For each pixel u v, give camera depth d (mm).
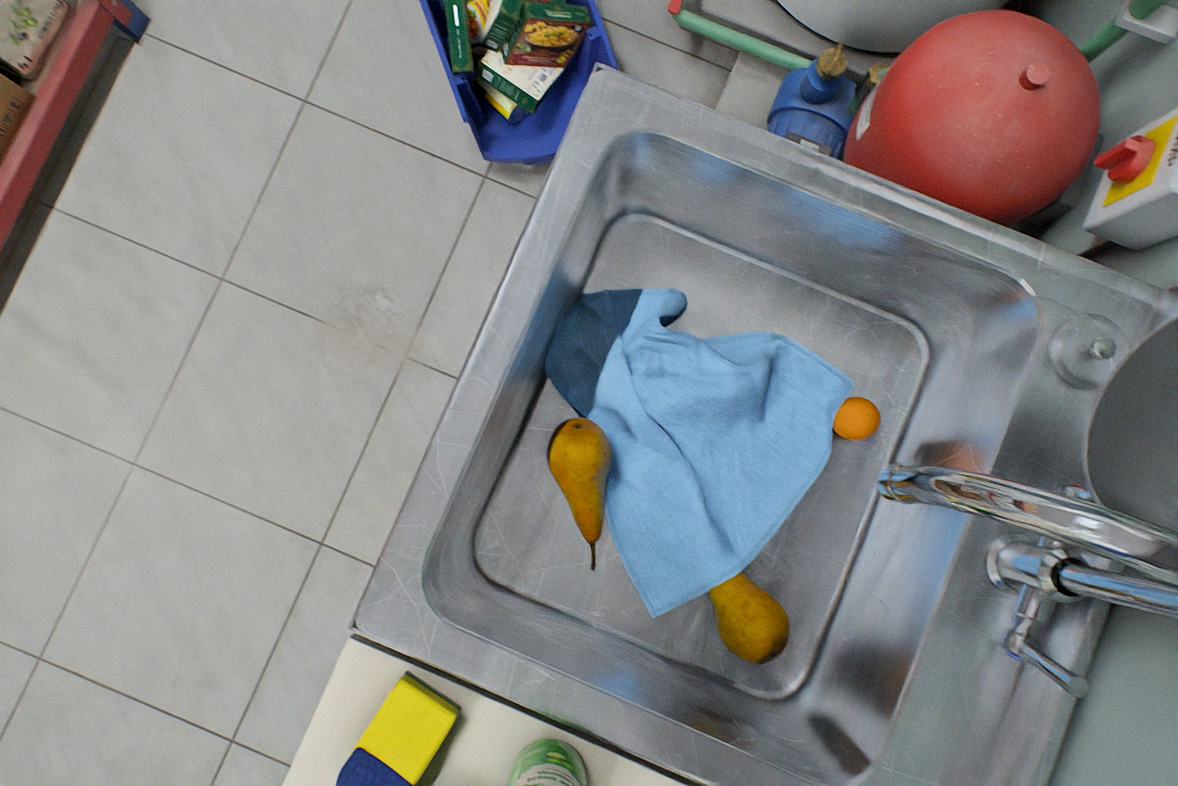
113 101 1690
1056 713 657
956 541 734
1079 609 677
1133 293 746
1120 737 607
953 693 717
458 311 1655
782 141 757
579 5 1601
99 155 1681
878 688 760
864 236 793
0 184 1532
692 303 951
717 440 926
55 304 1655
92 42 1585
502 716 733
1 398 1638
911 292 871
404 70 1698
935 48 972
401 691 704
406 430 1634
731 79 1573
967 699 716
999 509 418
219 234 1667
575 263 852
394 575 724
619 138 761
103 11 1581
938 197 986
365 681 736
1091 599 668
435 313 1655
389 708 703
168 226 1669
